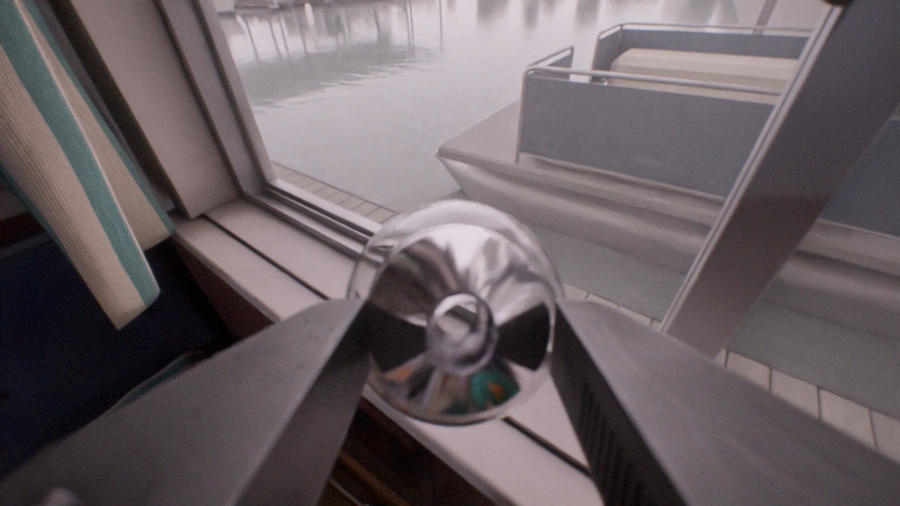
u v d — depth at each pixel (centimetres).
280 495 5.4
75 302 64.2
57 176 24.4
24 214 62.0
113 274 28.2
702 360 7.1
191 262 70.7
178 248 72.0
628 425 5.7
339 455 39.1
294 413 5.9
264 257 36.9
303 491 6.2
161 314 76.2
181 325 80.0
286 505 5.6
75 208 25.6
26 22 21.8
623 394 6.1
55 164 24.2
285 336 8.3
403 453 44.0
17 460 62.8
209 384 6.5
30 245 60.2
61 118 24.1
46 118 23.4
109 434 5.4
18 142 22.5
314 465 6.7
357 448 45.4
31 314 59.8
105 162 32.6
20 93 22.1
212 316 104.1
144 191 36.6
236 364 7.2
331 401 7.6
